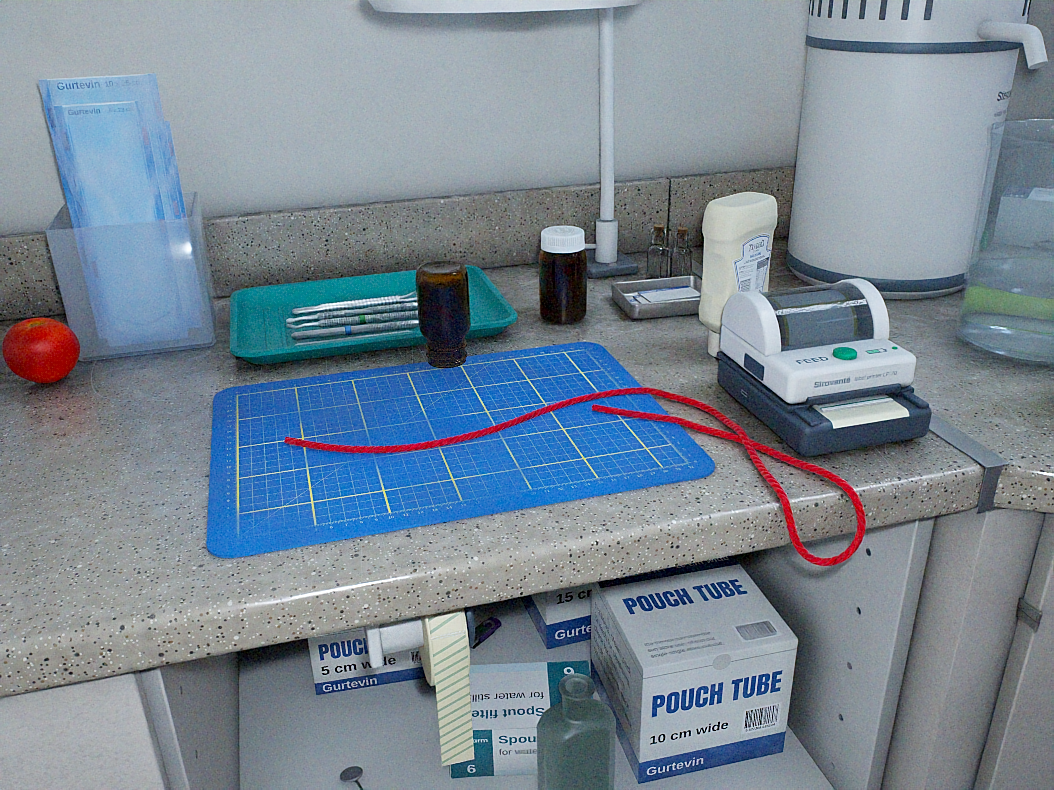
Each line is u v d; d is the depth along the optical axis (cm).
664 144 114.1
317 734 99.8
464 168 108.6
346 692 105.5
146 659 54.3
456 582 58.1
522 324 95.2
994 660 76.1
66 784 59.4
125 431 75.3
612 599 95.8
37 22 91.1
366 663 104.6
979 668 75.9
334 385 82.0
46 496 66.3
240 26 96.1
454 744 69.3
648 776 92.6
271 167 102.7
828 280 101.3
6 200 96.9
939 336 89.5
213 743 79.8
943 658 75.8
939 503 66.9
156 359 89.0
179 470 69.2
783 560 95.5
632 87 110.1
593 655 104.1
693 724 91.0
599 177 113.6
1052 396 77.0
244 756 97.3
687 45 109.8
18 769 58.0
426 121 105.2
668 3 107.1
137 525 62.5
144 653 54.1
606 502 63.7
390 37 100.5
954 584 73.2
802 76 115.4
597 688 104.1
